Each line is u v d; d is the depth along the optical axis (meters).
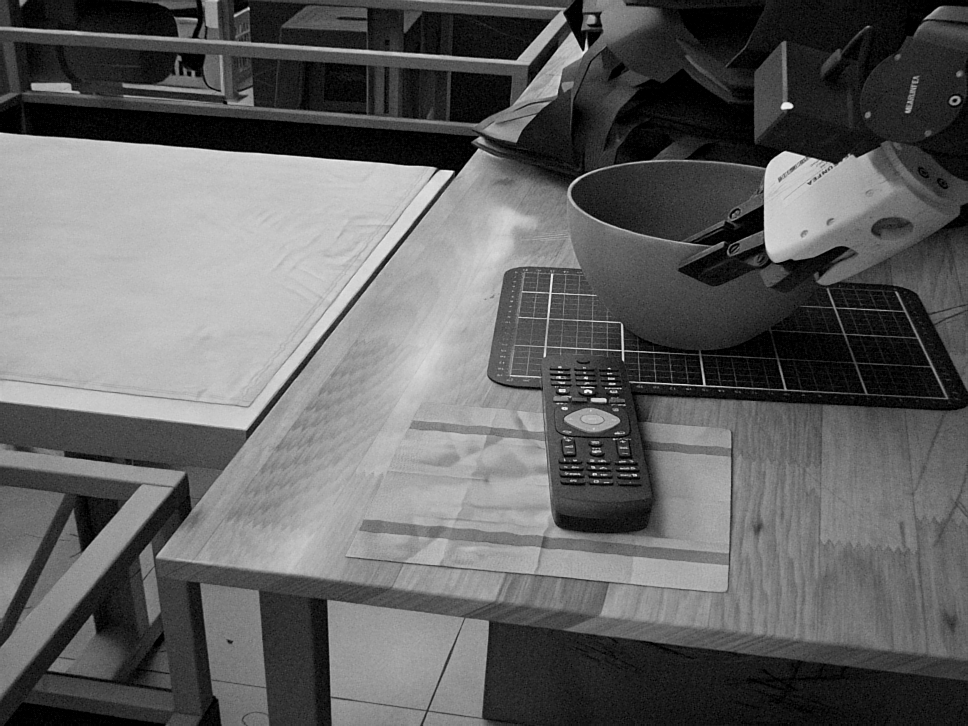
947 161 0.725
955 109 0.652
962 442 0.864
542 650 1.503
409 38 3.081
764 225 0.808
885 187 0.738
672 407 0.894
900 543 0.758
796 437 0.863
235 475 0.800
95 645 1.615
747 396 0.907
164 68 2.527
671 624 0.687
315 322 0.993
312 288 1.048
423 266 1.097
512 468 0.814
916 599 0.710
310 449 0.830
